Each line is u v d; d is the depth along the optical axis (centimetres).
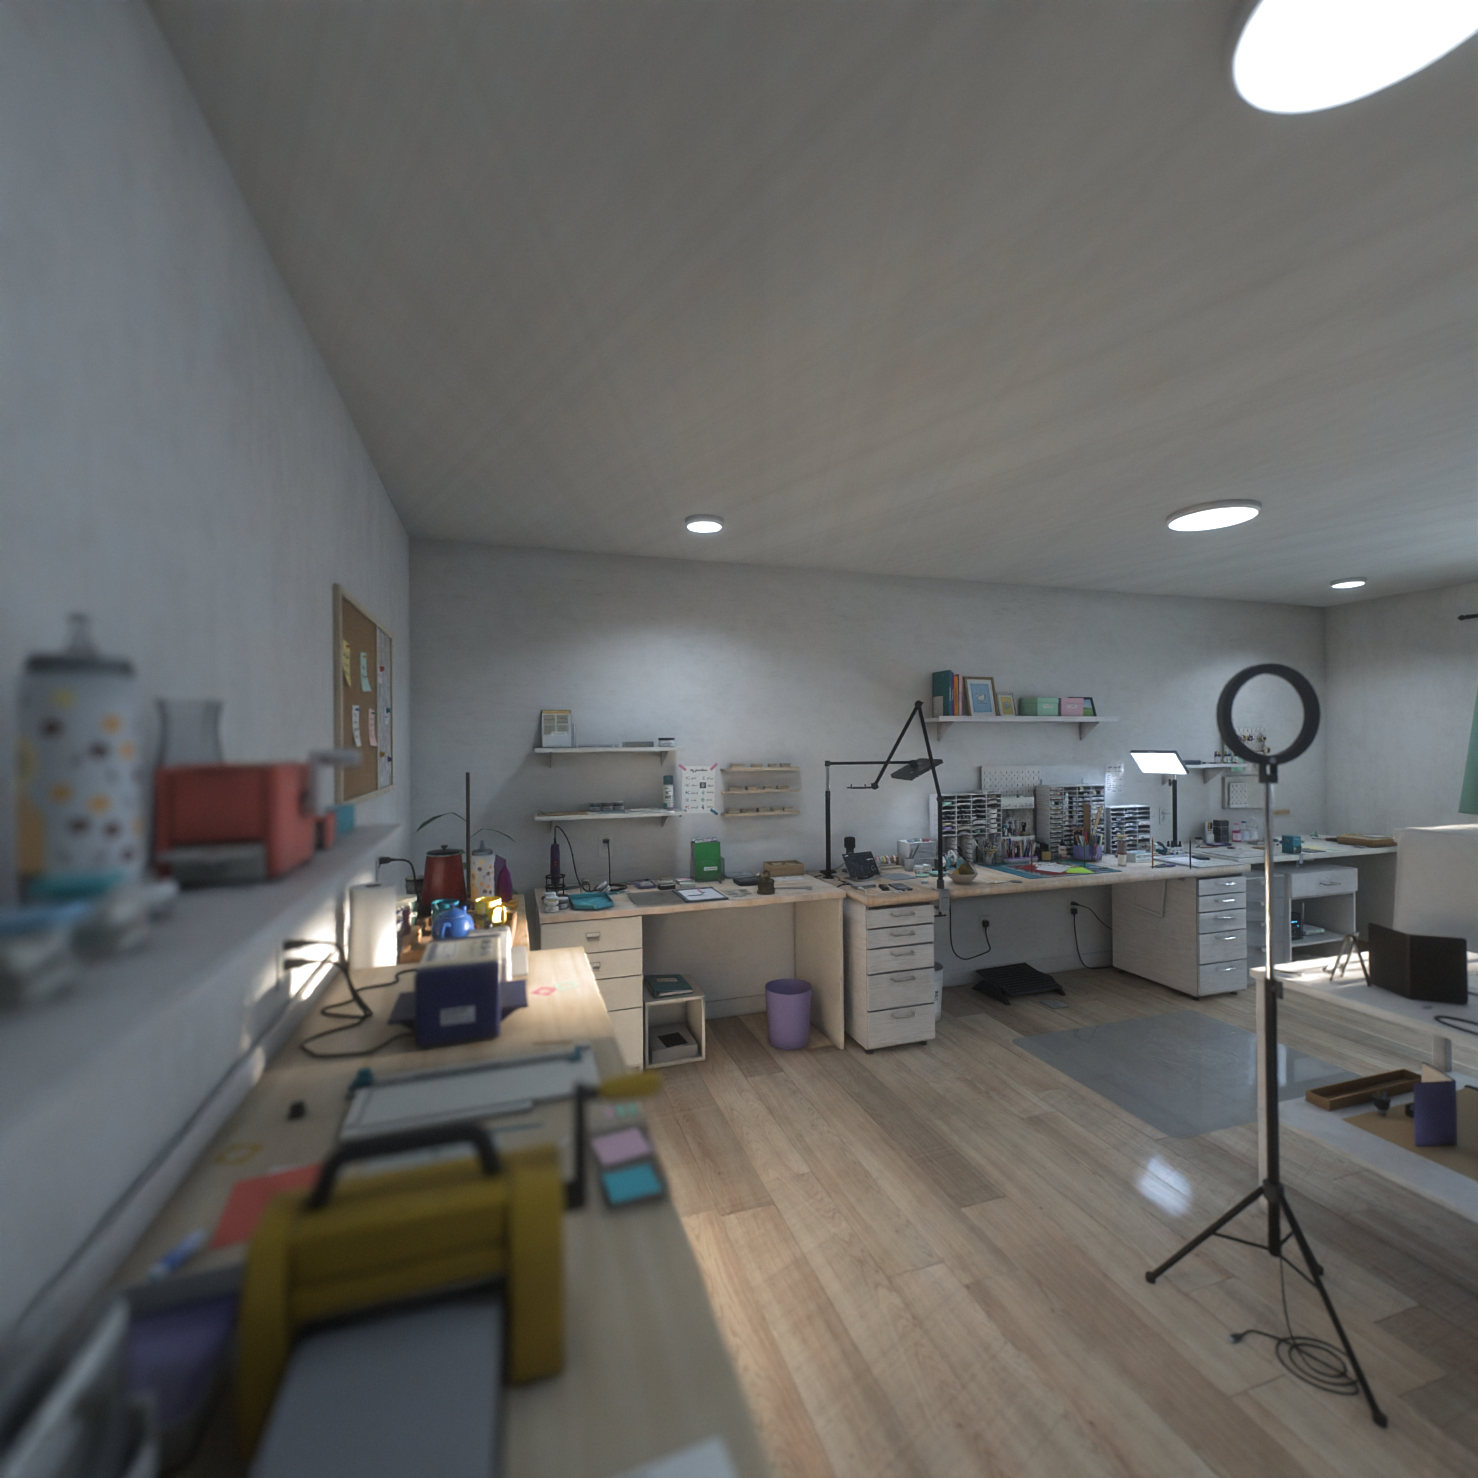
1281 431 224.9
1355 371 188.7
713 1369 65.6
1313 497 287.2
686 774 374.7
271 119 110.3
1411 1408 158.3
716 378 188.6
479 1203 64.1
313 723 167.4
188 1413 60.9
